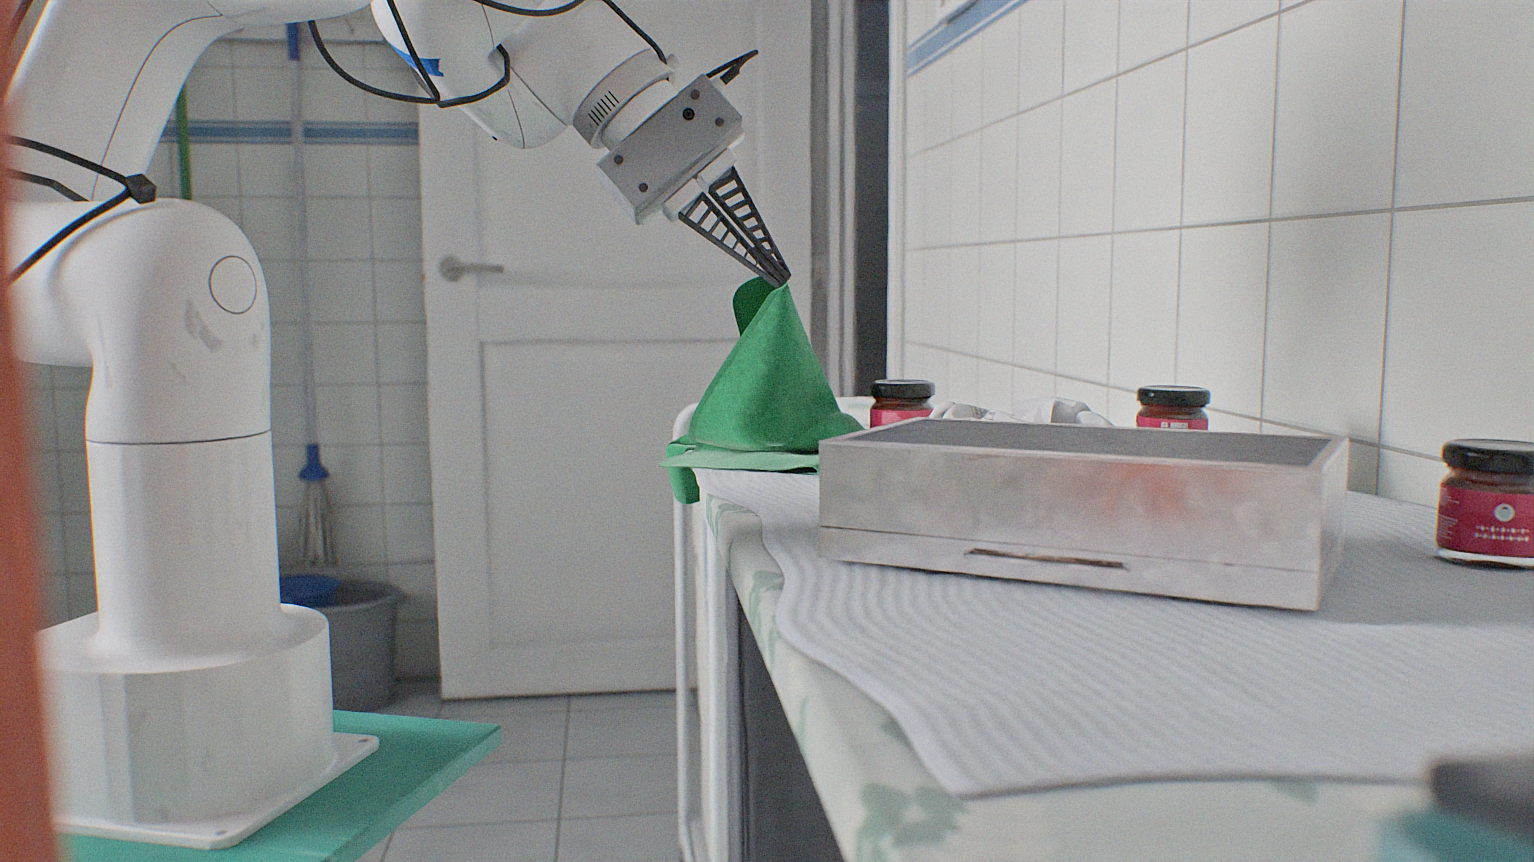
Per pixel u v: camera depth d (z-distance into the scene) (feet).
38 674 0.421
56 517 10.028
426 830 7.667
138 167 2.251
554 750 8.949
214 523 1.907
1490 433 2.349
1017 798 1.018
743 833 4.726
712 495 2.447
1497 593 1.647
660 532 10.023
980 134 5.478
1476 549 1.772
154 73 2.244
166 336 1.839
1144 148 3.823
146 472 1.864
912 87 6.657
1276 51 3.065
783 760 4.701
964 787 1.028
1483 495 1.760
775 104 9.717
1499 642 1.430
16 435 0.417
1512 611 1.559
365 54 9.892
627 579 10.036
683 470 3.015
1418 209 2.543
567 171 9.584
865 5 24.214
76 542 10.071
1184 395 2.627
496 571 9.911
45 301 1.895
